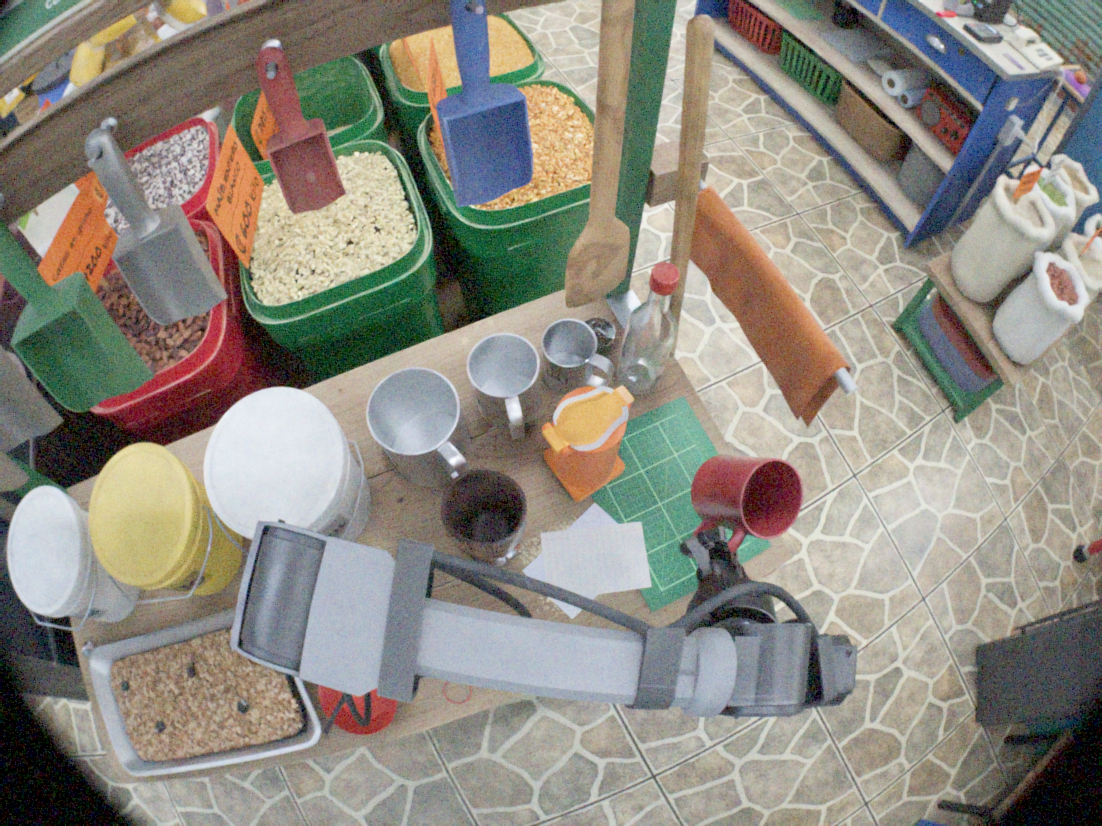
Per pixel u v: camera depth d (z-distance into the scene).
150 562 0.498
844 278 1.911
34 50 0.167
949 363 1.618
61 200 1.139
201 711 0.528
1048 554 1.358
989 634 1.249
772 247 1.968
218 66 0.330
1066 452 1.548
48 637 0.536
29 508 0.504
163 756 0.478
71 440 0.865
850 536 1.447
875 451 1.579
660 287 0.621
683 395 0.807
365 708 0.443
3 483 0.398
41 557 0.473
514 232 0.983
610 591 0.667
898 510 1.480
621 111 0.491
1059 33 2.596
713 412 1.645
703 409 0.796
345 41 0.370
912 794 1.013
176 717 0.514
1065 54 2.631
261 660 0.237
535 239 1.022
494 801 1.082
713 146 2.235
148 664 0.548
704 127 0.500
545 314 0.870
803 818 1.024
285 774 1.062
